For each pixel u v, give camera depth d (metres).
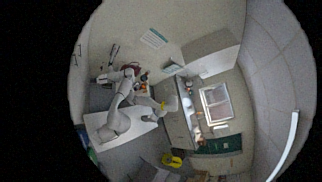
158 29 0.512
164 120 1.733
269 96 0.621
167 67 1.162
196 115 1.929
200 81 2.041
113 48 0.359
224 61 0.950
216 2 0.305
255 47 0.621
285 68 0.244
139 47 0.620
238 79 1.629
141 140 1.037
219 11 0.411
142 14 0.278
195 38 0.784
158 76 1.521
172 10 0.356
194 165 1.780
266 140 0.585
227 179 0.879
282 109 0.337
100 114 0.263
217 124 1.734
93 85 0.407
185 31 0.643
